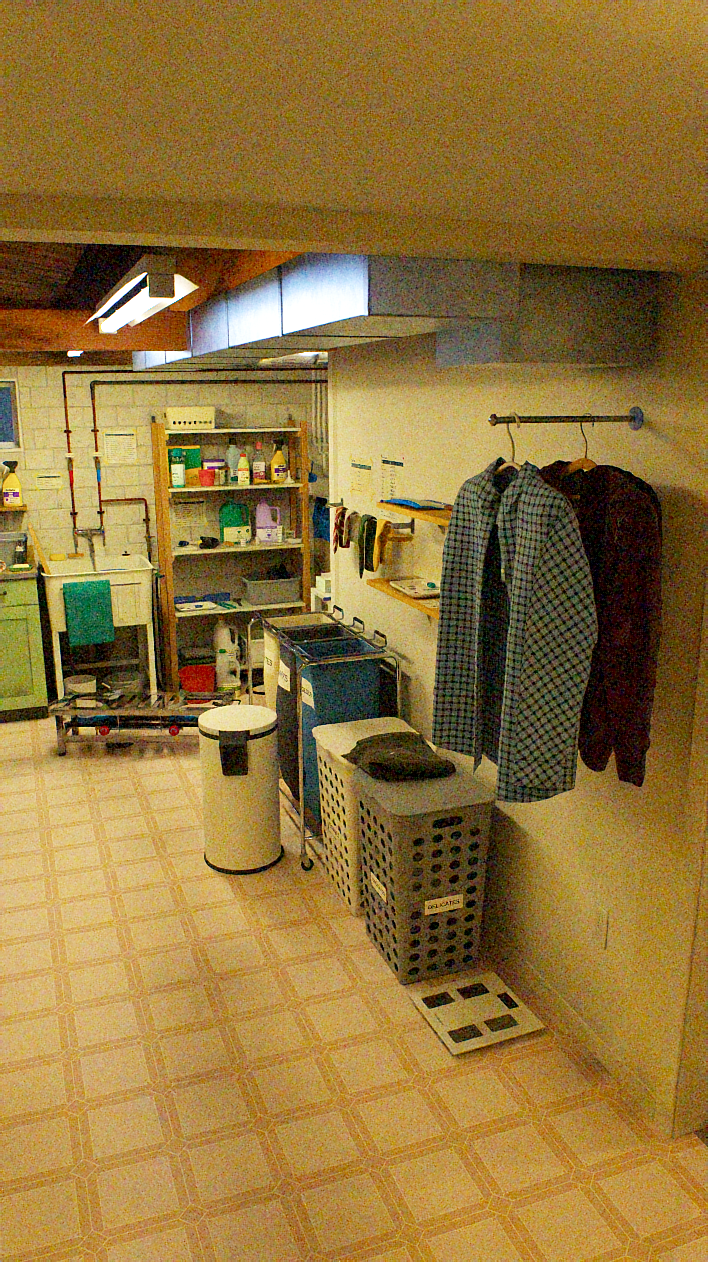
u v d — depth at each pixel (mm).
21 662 5267
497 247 1696
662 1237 2012
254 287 2528
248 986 2931
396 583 3267
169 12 749
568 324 2002
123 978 2972
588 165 1266
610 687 2051
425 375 3243
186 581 6022
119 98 966
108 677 5611
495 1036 2650
